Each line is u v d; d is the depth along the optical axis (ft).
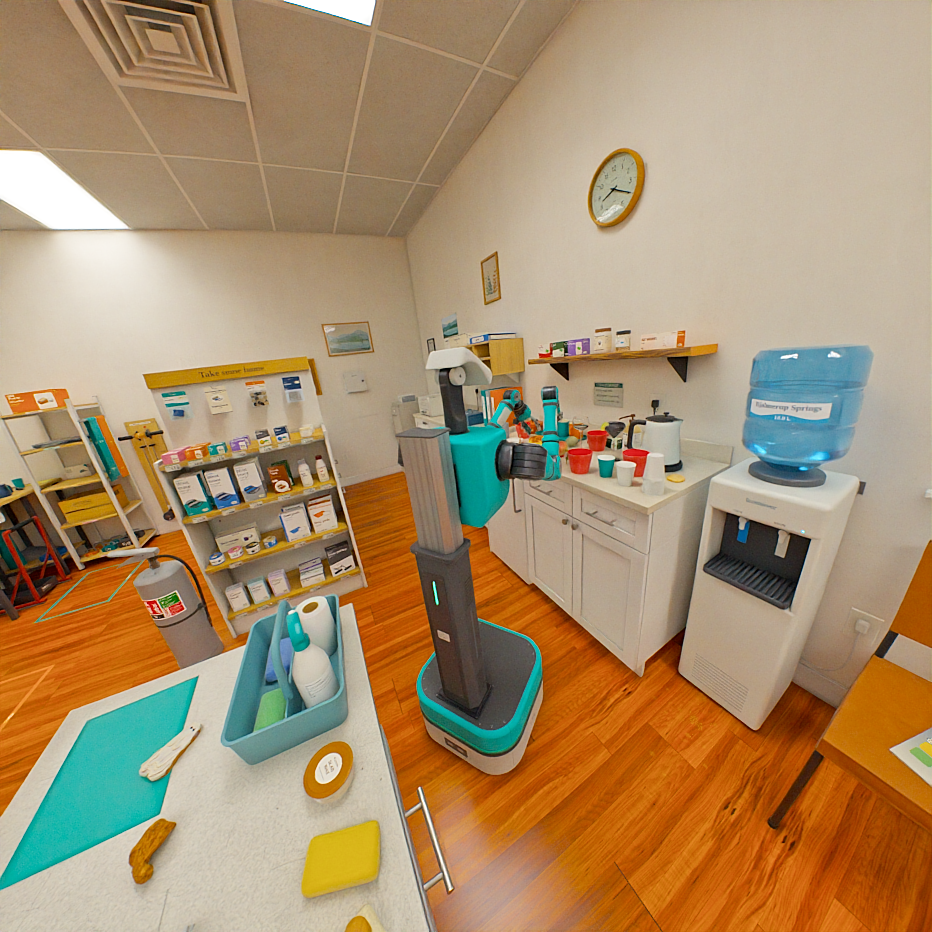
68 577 8.247
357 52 4.675
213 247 9.716
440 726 3.547
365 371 12.851
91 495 8.679
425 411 10.996
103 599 7.330
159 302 9.394
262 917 1.209
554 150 5.334
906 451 2.675
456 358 2.745
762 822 2.712
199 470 5.342
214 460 5.059
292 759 1.835
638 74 3.848
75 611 6.949
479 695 3.389
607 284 5.126
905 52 2.062
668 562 3.838
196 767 1.813
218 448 5.114
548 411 3.962
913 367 2.526
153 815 1.575
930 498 2.588
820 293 2.965
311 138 6.430
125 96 4.687
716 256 3.689
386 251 12.196
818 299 2.990
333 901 1.253
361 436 13.362
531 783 3.328
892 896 2.072
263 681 2.358
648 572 3.638
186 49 4.171
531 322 7.038
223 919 1.203
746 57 2.913
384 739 1.998
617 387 5.440
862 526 3.063
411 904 1.231
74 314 8.520
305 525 6.128
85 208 7.317
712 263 3.747
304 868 1.309
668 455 4.063
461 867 2.745
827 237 2.811
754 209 3.248
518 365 7.535
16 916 1.177
